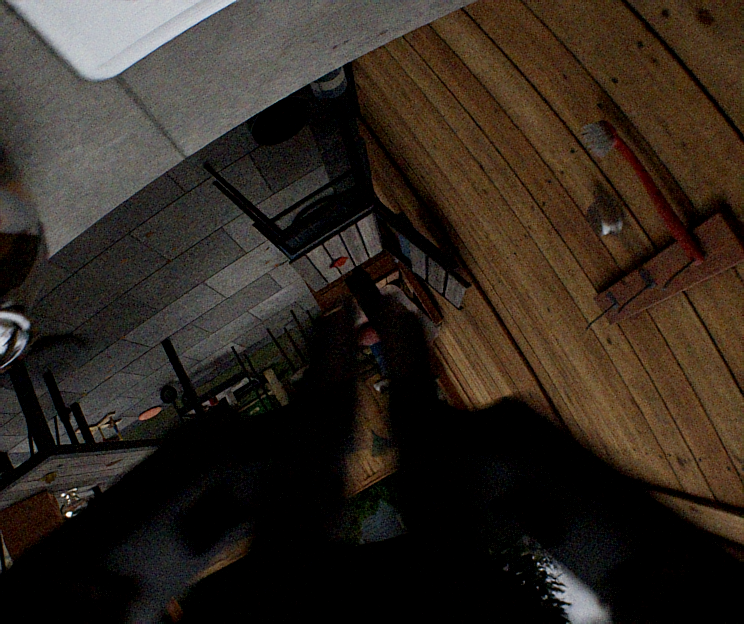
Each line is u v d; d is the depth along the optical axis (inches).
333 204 68.55
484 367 105.01
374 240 78.92
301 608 2.31
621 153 24.81
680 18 16.89
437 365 4.37
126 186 15.63
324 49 14.85
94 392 125.39
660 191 23.74
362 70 62.89
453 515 2.77
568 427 3.42
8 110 10.24
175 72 12.49
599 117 26.21
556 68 26.98
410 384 3.90
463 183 54.78
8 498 62.99
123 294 91.71
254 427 3.89
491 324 76.55
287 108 64.81
